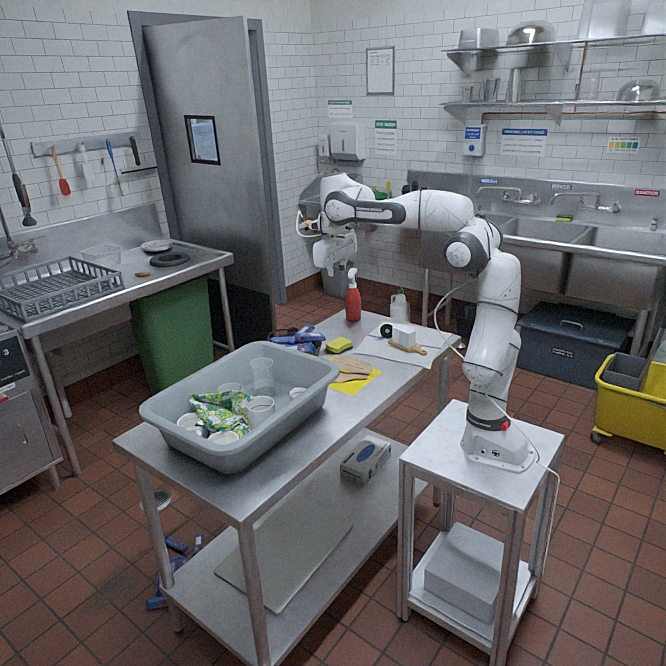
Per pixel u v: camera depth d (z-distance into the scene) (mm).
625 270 2937
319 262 1692
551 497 1823
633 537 2314
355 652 1904
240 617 1766
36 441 2528
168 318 3138
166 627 2021
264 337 3563
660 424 2621
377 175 4365
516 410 3173
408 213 1474
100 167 3177
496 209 3810
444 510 2146
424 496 2568
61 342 2586
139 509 2570
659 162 3171
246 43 2756
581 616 1999
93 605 2121
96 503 2621
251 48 3887
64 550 2372
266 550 1987
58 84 2898
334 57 4210
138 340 3196
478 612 1823
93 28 2972
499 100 3529
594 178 3405
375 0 3846
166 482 1474
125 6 3079
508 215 3706
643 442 2720
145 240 3500
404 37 3814
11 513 2590
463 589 1826
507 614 1654
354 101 4244
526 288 3641
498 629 1703
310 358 1743
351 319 2285
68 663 1922
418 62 3817
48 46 2821
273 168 4260
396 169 4237
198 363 3428
